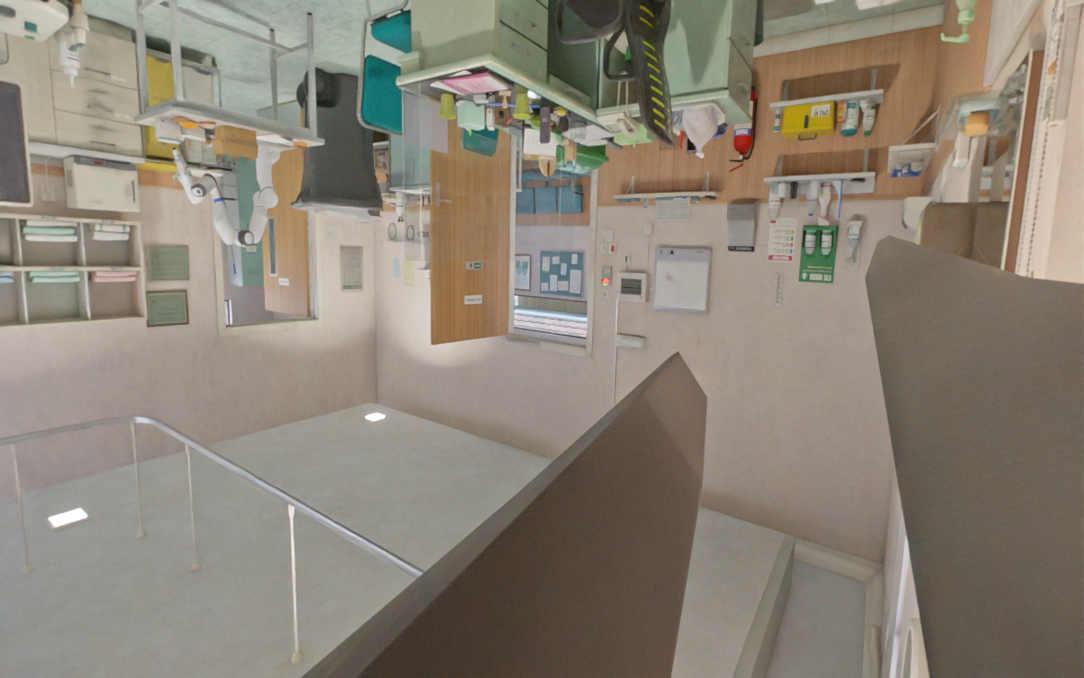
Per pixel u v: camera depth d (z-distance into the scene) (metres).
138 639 2.532
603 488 0.074
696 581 3.177
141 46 3.493
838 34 3.723
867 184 3.686
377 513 3.832
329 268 6.514
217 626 2.640
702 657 2.568
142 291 4.633
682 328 4.606
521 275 8.897
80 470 4.610
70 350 4.481
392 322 6.973
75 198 4.151
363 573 3.119
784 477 4.211
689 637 2.701
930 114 3.460
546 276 8.590
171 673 2.342
